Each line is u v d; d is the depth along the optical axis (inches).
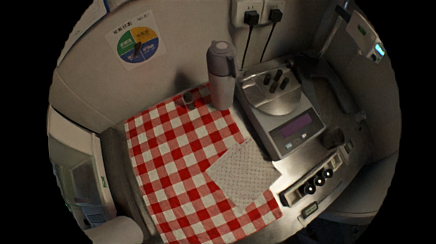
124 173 15.46
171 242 12.85
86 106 13.57
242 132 18.11
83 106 13.15
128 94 17.01
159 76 17.48
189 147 17.36
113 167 14.44
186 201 14.98
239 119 18.73
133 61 13.18
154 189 15.35
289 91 16.10
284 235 13.23
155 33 11.78
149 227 13.47
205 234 13.52
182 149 17.24
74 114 12.70
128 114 20.37
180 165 16.52
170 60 16.13
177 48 15.06
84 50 7.89
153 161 16.60
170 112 19.04
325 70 21.06
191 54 16.90
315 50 24.55
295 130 15.21
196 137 17.83
